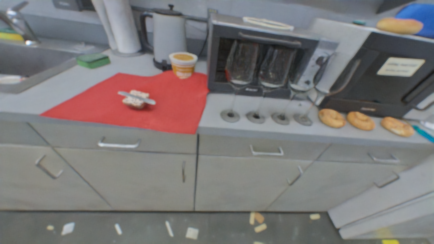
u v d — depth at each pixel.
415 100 0.535
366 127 0.495
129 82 0.530
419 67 0.452
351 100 0.528
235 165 0.592
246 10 0.744
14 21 0.594
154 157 0.535
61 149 0.486
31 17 0.718
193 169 0.601
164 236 0.903
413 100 0.535
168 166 0.579
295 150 0.538
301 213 1.119
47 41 0.707
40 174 0.584
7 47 0.641
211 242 0.912
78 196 0.733
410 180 0.697
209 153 0.531
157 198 0.786
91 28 0.758
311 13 0.762
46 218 0.890
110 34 0.685
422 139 0.518
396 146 0.510
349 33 0.466
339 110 0.554
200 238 0.920
